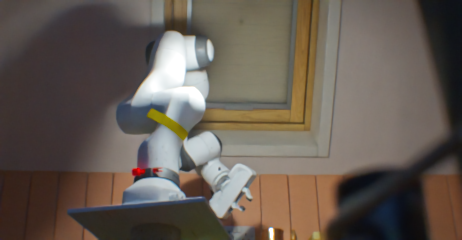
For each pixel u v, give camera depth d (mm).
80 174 2682
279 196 2696
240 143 2700
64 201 2620
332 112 2657
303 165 2737
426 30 177
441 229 2668
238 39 2764
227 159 2707
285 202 2685
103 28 2495
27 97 2567
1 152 2638
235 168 2215
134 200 1506
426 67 2625
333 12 2518
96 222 1541
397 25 2559
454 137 127
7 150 2637
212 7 2711
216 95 2844
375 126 2698
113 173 2699
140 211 1476
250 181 2210
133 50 2532
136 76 2567
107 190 2656
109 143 2654
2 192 2629
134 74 2564
